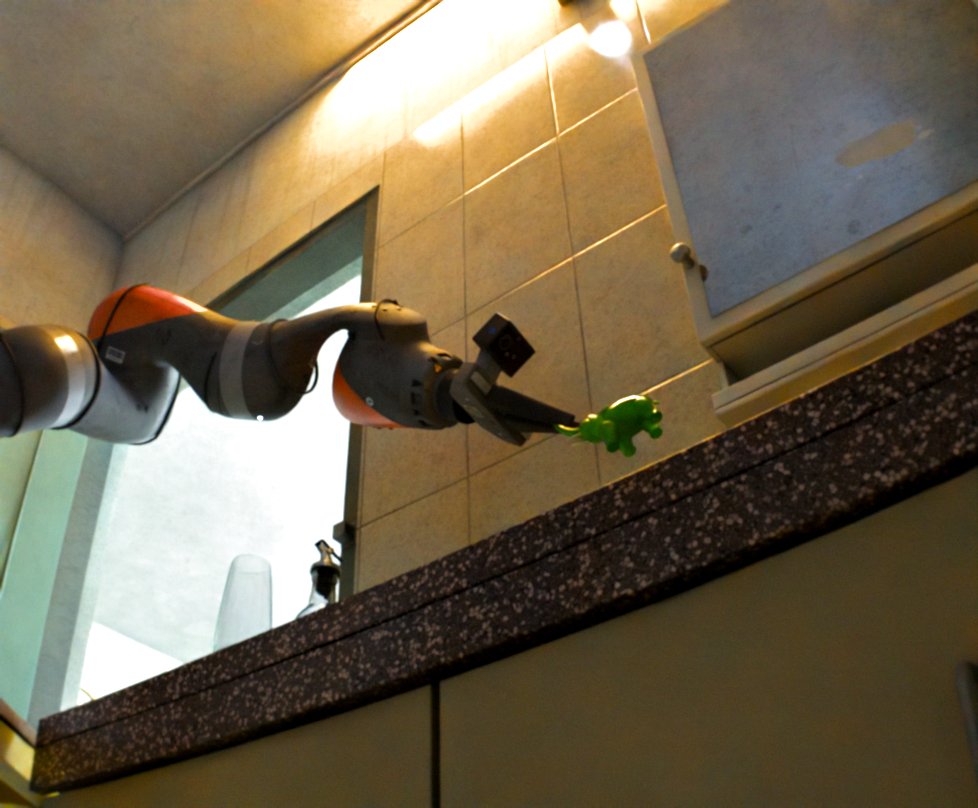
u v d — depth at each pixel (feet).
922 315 2.917
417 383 4.098
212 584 14.410
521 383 4.645
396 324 4.232
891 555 1.516
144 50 7.929
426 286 5.568
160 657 16.113
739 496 1.723
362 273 6.139
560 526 1.950
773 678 1.536
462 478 4.559
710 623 1.667
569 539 1.919
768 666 1.554
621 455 4.032
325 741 2.088
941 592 1.426
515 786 1.731
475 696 1.903
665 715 1.624
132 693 2.582
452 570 2.073
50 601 6.730
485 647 1.909
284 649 2.277
